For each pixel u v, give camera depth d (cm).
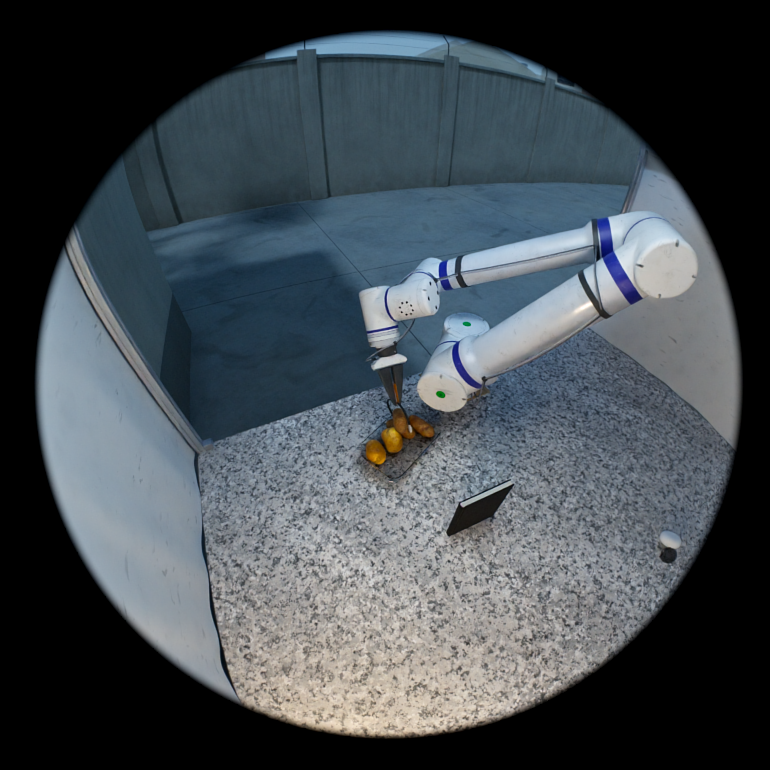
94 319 59.4
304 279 369.5
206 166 510.4
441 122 621.1
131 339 68.9
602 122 761.6
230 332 293.0
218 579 73.8
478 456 101.3
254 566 76.7
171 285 366.8
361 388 241.1
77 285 53.7
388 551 80.5
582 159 835.0
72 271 51.8
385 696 57.4
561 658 60.9
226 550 79.2
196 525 80.3
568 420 112.0
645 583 71.0
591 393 121.8
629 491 91.1
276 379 247.6
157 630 43.2
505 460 100.3
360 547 81.1
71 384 45.3
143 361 72.6
